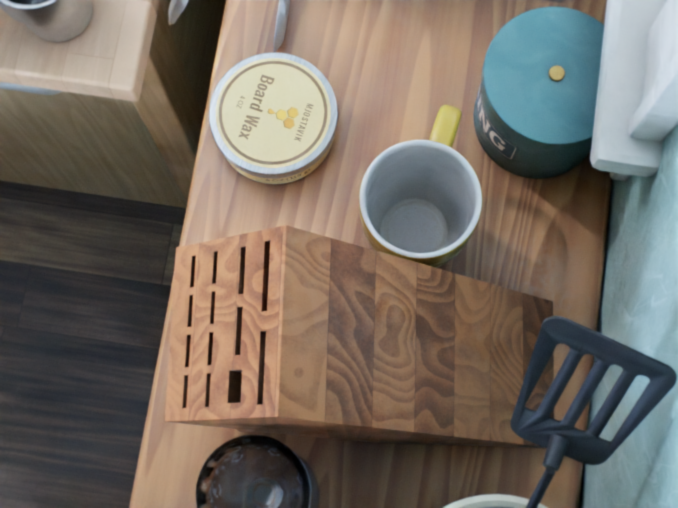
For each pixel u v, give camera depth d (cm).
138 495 86.8
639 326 76.3
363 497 86.7
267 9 96.0
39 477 178.4
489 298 83.6
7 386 181.7
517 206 91.9
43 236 187.4
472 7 95.9
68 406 181.0
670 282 69.7
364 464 87.2
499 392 82.9
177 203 173.0
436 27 95.5
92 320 184.1
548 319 62.1
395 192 89.7
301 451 87.5
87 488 178.0
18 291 185.3
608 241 91.7
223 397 69.5
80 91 100.0
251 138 89.4
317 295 69.9
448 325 79.4
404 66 94.7
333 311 70.8
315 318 69.5
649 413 70.2
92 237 187.3
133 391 181.4
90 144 149.1
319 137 89.4
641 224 80.4
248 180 92.5
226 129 89.6
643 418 64.4
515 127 83.1
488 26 95.5
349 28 95.5
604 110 78.1
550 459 66.7
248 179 92.5
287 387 66.9
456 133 93.3
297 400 67.4
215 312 71.6
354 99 94.1
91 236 187.4
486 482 86.9
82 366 182.4
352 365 71.4
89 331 183.7
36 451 179.4
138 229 187.6
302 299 68.8
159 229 187.6
